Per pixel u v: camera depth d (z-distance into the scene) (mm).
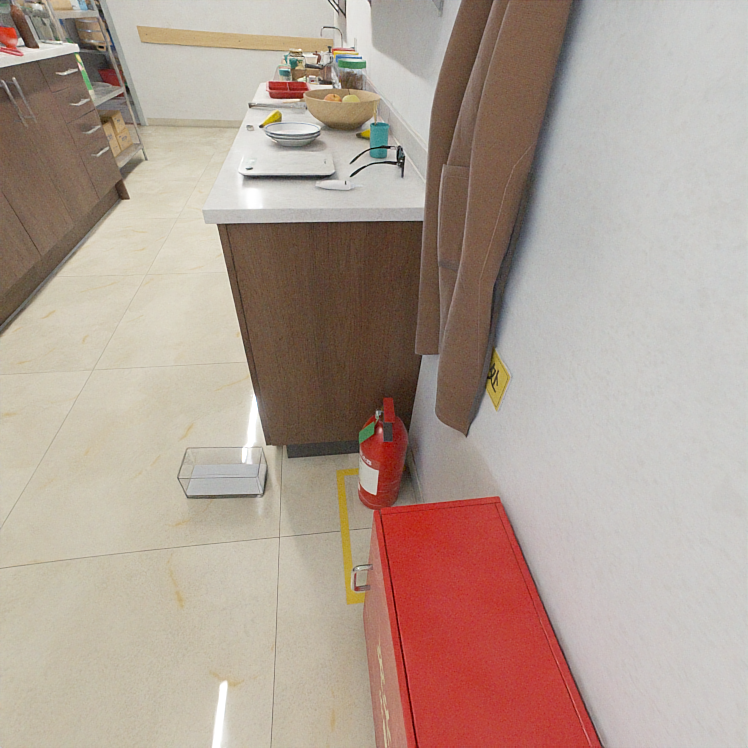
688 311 308
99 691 903
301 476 1323
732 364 278
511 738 428
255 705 891
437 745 422
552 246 477
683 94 306
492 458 687
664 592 347
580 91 415
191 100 4576
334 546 1156
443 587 534
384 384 1176
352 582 704
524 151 455
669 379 327
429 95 916
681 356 316
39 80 2125
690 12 301
